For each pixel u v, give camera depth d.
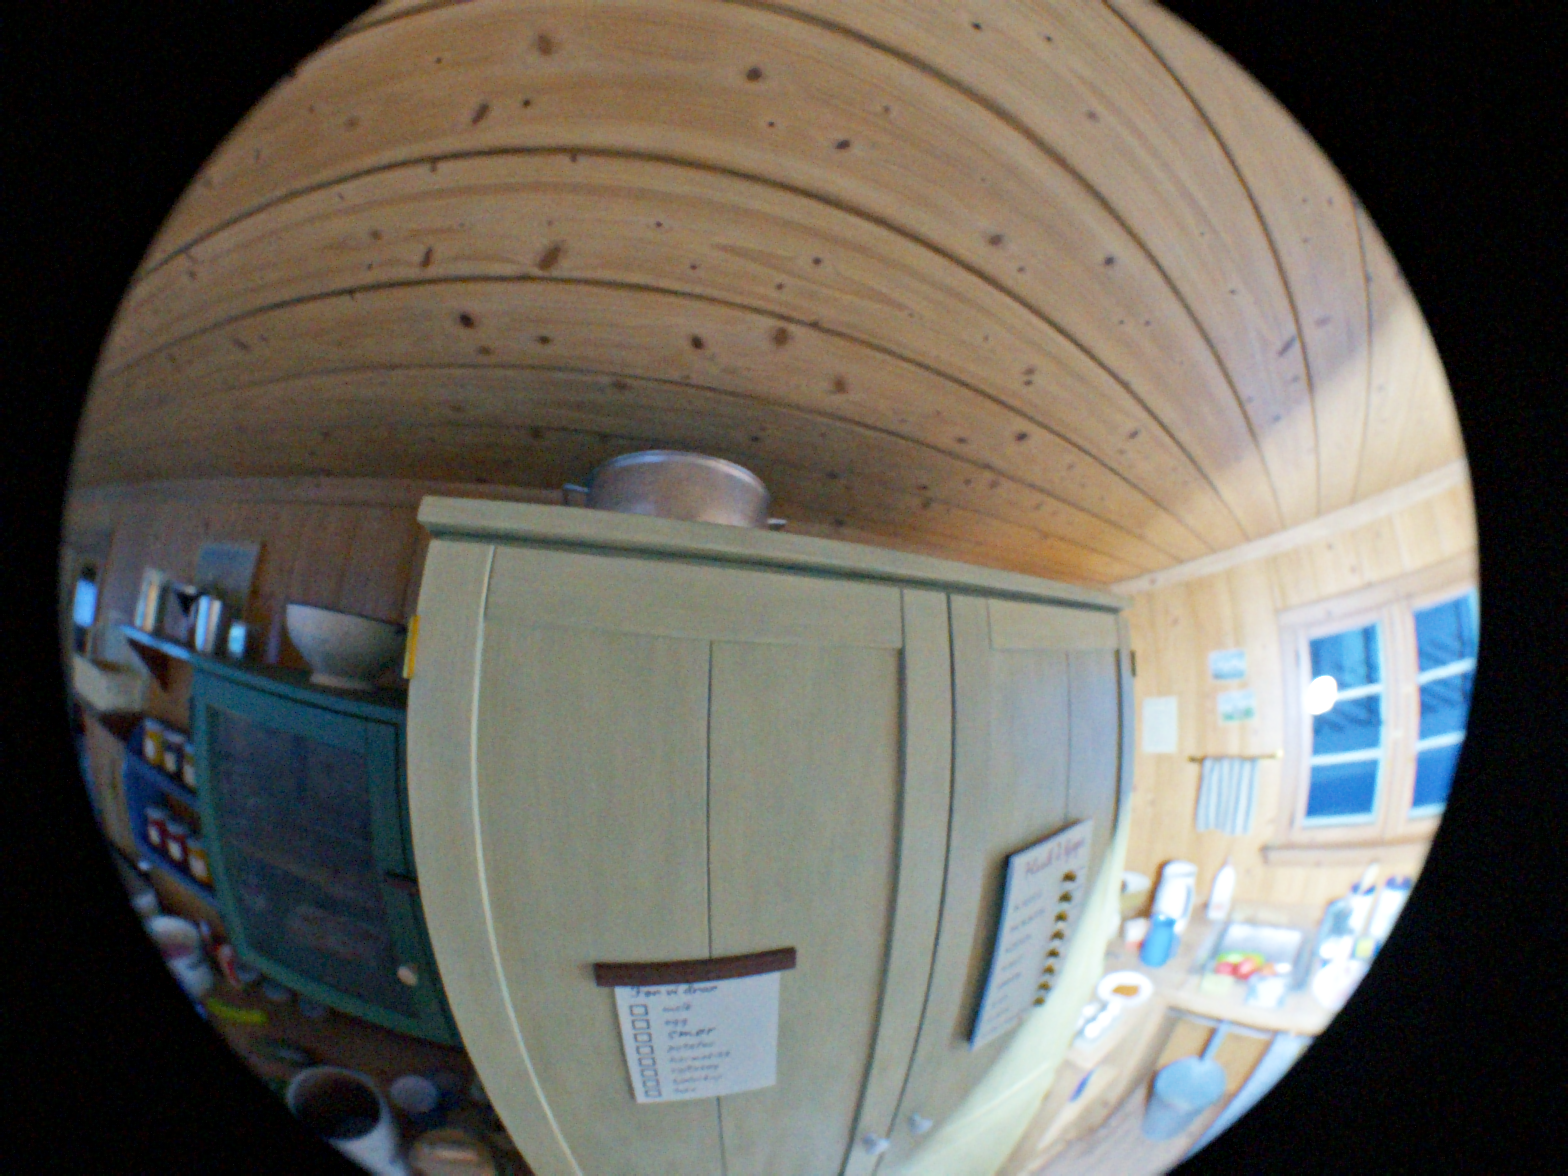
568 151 0.177
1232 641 0.838
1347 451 0.244
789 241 0.285
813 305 0.362
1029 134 0.141
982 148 0.165
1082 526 0.855
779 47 0.107
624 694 0.303
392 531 0.631
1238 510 0.616
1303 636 0.564
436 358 0.368
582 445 0.614
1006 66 0.088
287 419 0.361
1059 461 0.599
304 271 0.161
